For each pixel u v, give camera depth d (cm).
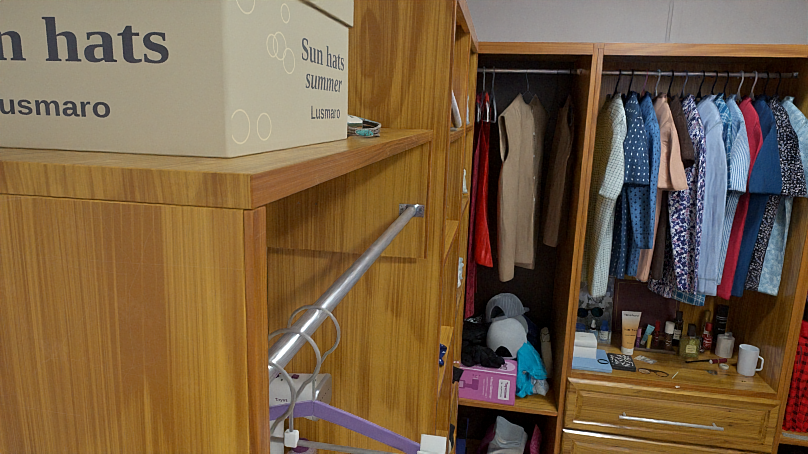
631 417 220.4
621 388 222.3
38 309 33.7
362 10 109.6
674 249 213.3
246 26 38.5
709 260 206.6
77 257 32.5
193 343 32.2
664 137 208.3
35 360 34.5
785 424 223.1
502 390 235.5
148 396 33.5
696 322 266.5
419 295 119.0
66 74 38.3
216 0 35.4
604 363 230.7
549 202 232.9
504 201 228.9
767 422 214.8
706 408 218.0
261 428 33.0
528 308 267.3
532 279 276.8
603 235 219.7
